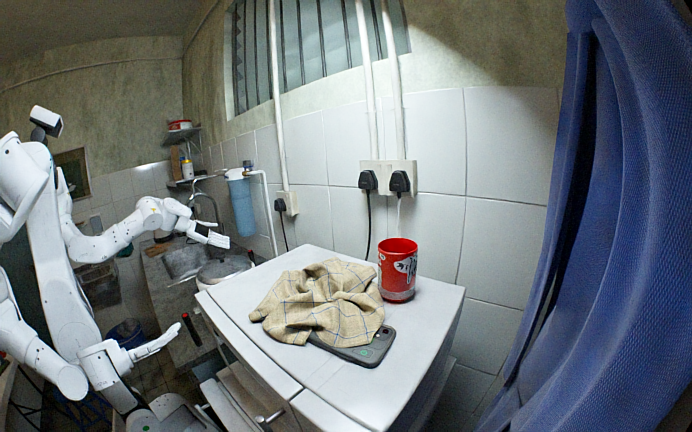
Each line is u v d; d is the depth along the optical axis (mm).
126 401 393
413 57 430
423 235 542
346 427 179
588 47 87
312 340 303
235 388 459
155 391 1017
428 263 551
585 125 171
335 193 701
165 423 599
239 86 1053
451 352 555
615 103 81
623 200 64
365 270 420
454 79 391
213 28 999
